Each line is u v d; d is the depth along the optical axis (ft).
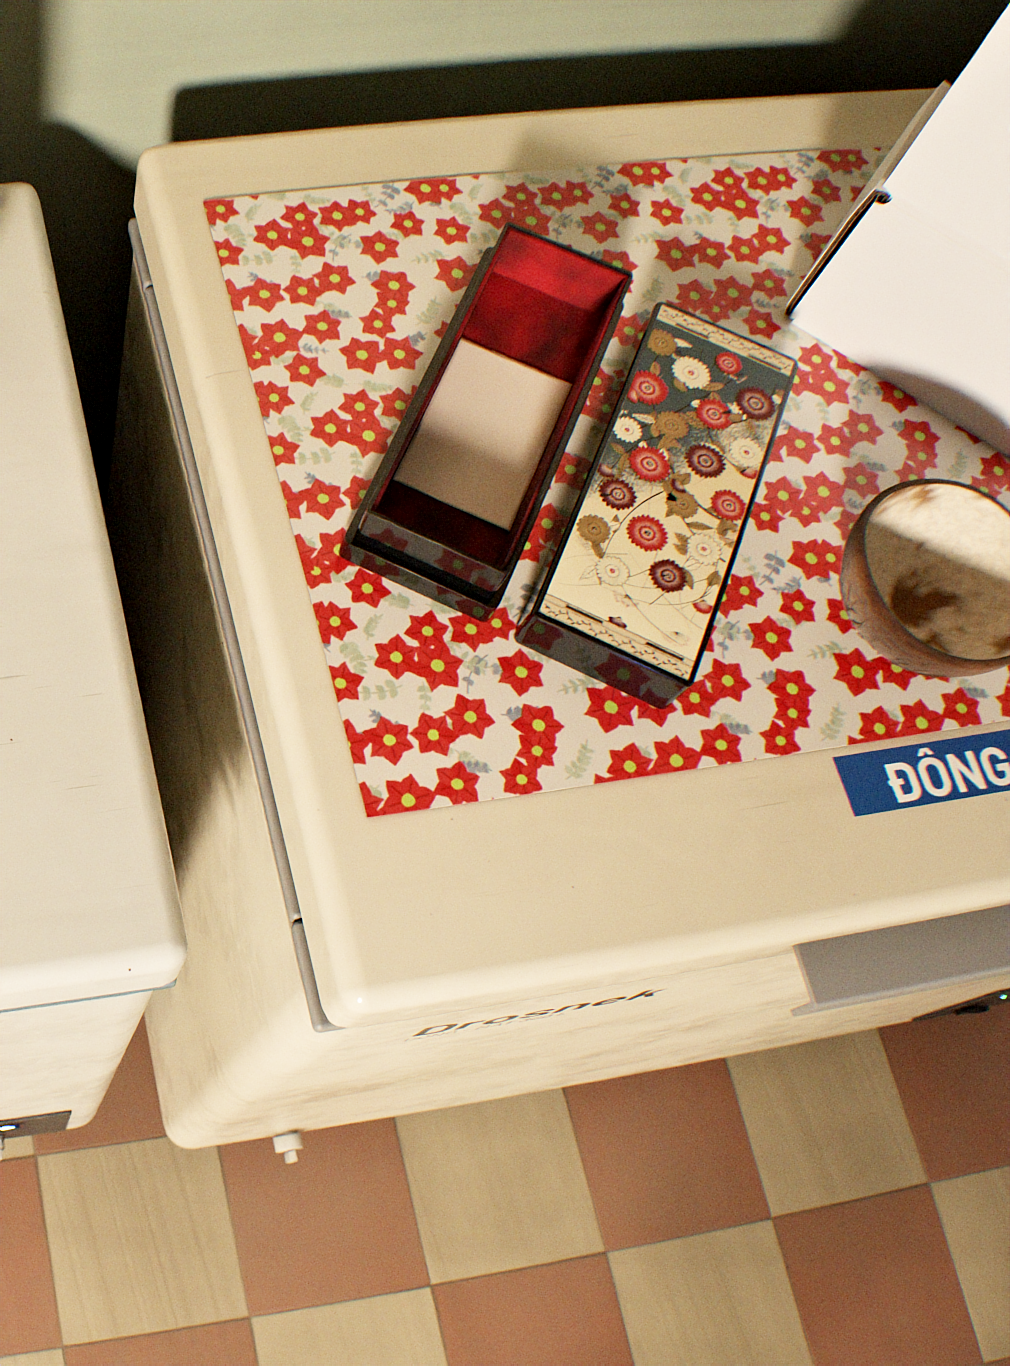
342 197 2.672
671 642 2.159
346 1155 4.674
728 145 2.737
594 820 2.153
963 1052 4.754
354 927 2.092
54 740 2.294
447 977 2.061
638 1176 4.619
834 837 2.133
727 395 2.352
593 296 2.488
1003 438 2.392
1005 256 2.140
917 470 2.405
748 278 2.586
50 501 2.479
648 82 3.118
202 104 3.036
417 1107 4.330
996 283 2.186
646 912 2.091
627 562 2.219
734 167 2.705
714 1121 4.687
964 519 2.203
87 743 2.291
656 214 2.652
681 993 2.596
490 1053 3.068
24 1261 4.557
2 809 2.247
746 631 2.277
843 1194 4.571
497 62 3.015
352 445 2.435
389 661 2.264
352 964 2.074
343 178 2.699
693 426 2.325
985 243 2.149
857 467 2.408
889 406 2.463
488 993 2.081
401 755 2.197
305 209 2.660
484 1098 4.450
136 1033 4.858
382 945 2.080
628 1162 4.639
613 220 2.645
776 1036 4.122
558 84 3.097
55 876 2.200
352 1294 4.492
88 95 2.970
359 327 2.541
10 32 2.783
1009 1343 4.348
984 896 2.100
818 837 2.134
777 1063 4.761
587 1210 4.579
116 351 3.851
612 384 2.485
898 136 2.753
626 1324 4.428
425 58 2.982
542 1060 3.464
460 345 2.492
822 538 2.349
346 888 2.117
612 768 2.182
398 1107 4.193
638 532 2.241
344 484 2.403
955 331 2.306
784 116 2.773
